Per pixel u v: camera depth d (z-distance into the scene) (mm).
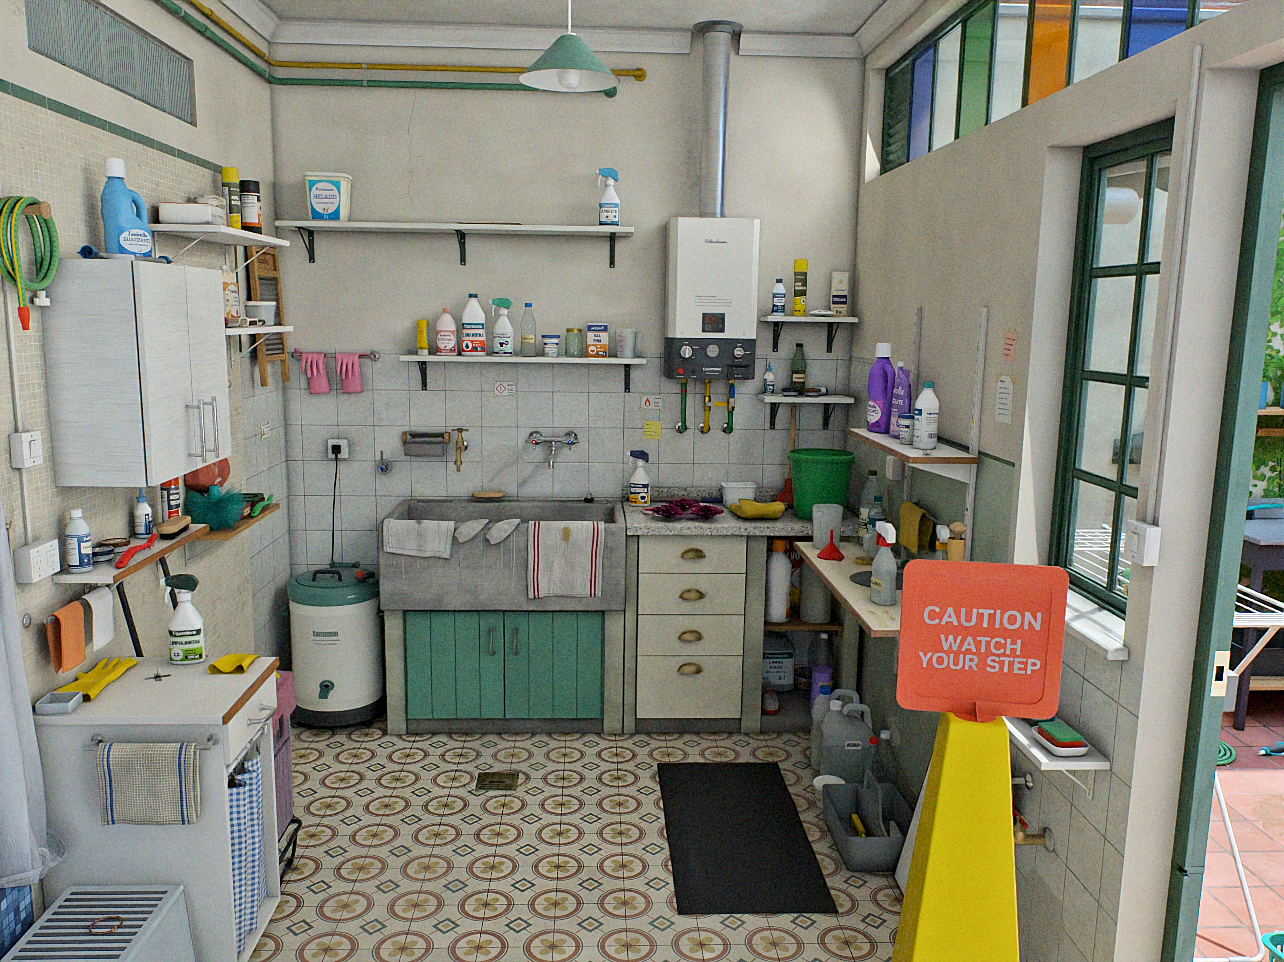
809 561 3502
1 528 2152
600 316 4273
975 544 2915
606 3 3707
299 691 4078
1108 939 2154
